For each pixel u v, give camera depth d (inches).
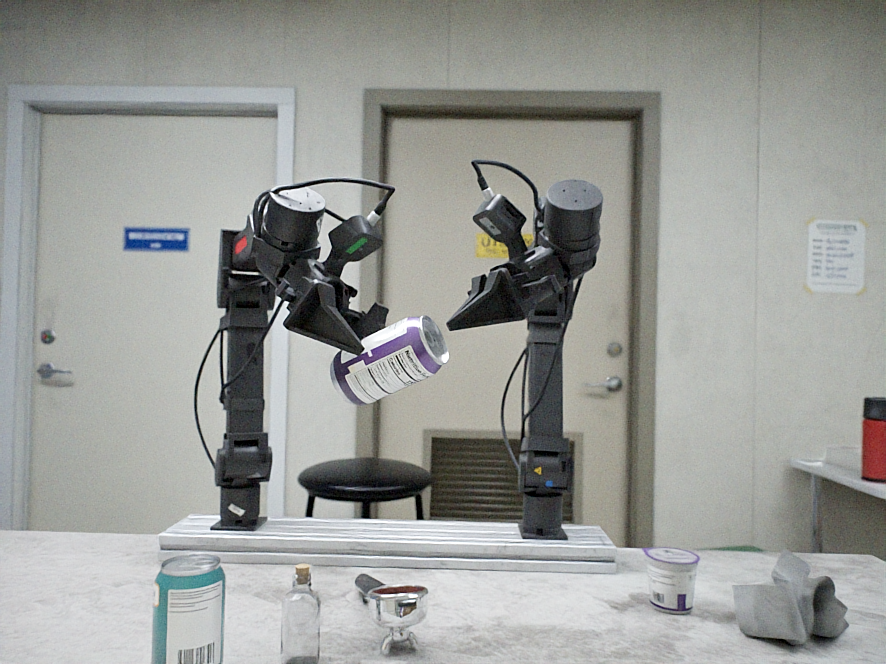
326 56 101.44
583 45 100.32
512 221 28.32
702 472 98.64
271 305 40.91
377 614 26.93
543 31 100.54
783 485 98.23
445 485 103.41
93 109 104.53
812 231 98.72
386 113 103.14
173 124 104.91
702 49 99.78
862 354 98.24
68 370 102.57
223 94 101.31
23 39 102.88
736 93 99.51
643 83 99.95
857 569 39.58
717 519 98.45
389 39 101.20
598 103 99.59
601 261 102.52
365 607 32.11
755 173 99.21
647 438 98.48
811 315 98.56
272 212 28.00
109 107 103.68
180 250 104.41
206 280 104.30
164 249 104.48
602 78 100.15
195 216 104.53
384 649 27.11
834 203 98.76
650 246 98.98
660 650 28.18
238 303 39.90
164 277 104.50
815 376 98.38
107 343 104.58
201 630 23.81
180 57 102.11
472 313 27.88
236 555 38.12
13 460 101.68
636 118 101.98
